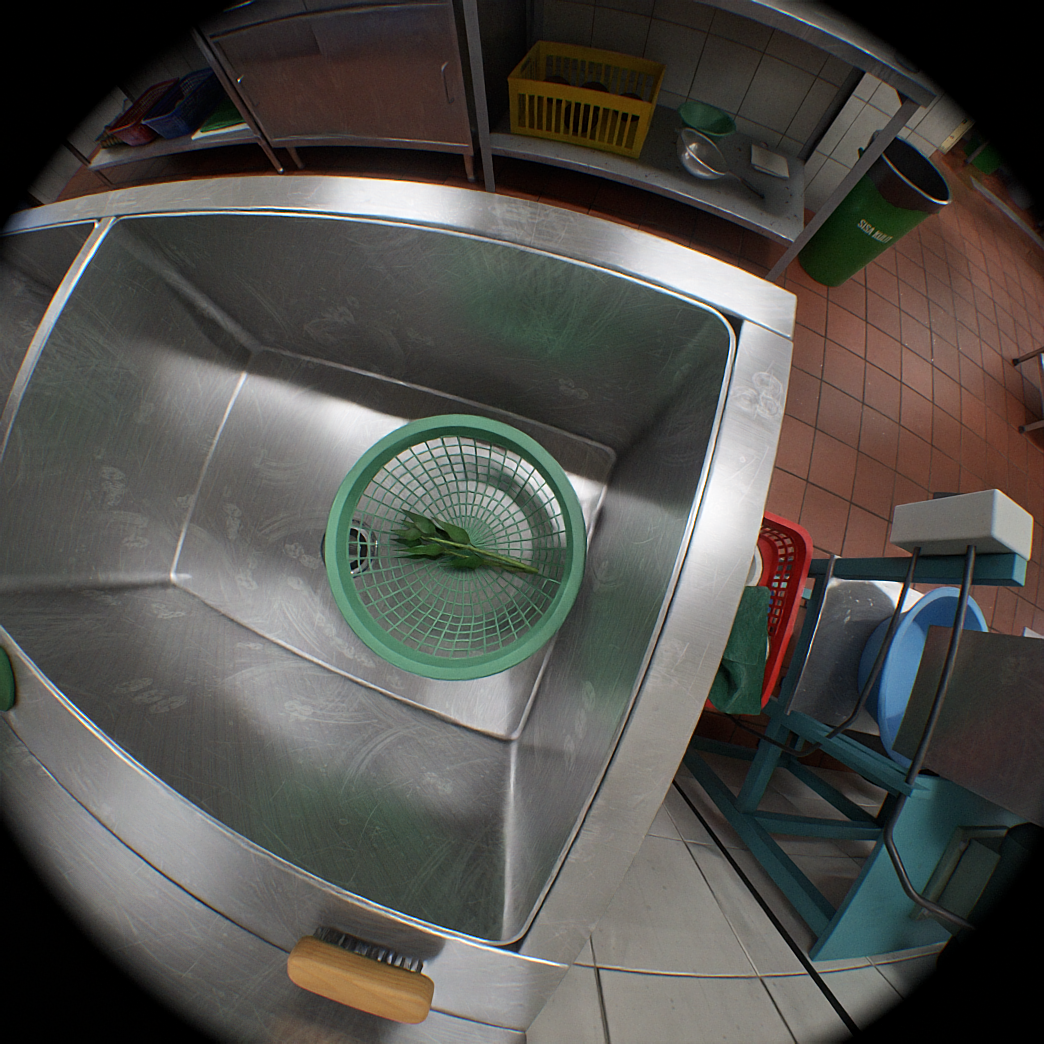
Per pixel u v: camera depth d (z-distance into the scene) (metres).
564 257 0.208
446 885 0.207
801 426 1.068
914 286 1.129
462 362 0.390
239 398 0.495
